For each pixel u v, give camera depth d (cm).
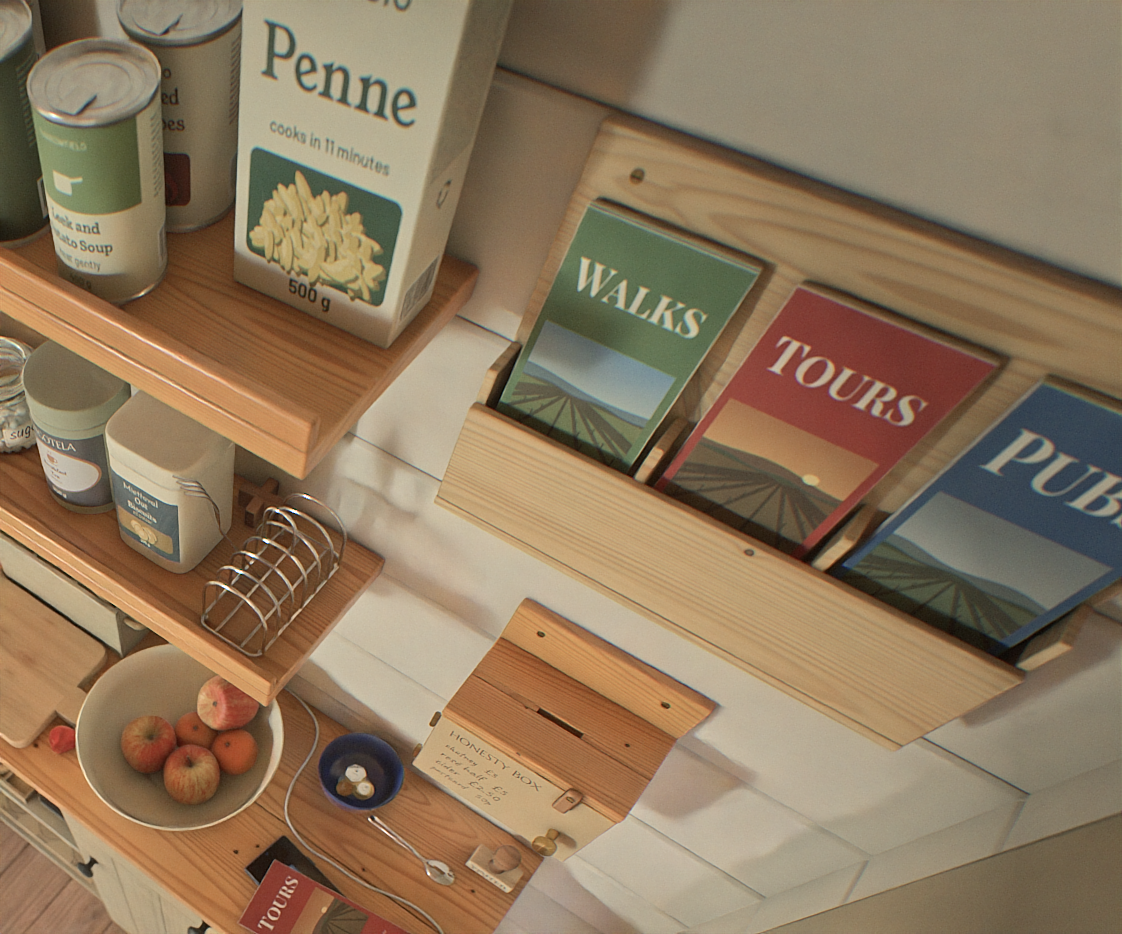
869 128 37.5
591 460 54.0
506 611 76.2
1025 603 45.3
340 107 42.0
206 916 104.9
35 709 115.5
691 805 79.7
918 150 37.0
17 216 55.5
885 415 43.5
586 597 68.8
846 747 63.2
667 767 77.9
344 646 98.4
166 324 53.6
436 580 79.2
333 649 100.6
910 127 36.6
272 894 104.2
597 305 48.6
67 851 192.5
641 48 40.5
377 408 68.3
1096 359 37.7
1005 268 37.4
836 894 70.6
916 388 42.0
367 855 106.4
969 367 40.1
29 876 203.0
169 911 128.4
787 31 36.9
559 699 74.6
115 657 120.0
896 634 49.0
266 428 49.2
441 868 104.2
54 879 202.3
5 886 202.5
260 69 43.0
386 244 46.0
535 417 55.7
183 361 49.6
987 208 36.9
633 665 69.8
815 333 43.0
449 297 52.8
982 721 54.8
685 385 48.8
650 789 81.8
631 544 56.2
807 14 36.1
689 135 42.2
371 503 77.1
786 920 75.6
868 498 48.3
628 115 43.1
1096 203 34.8
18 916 199.5
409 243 45.2
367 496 76.8
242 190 49.0
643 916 100.4
